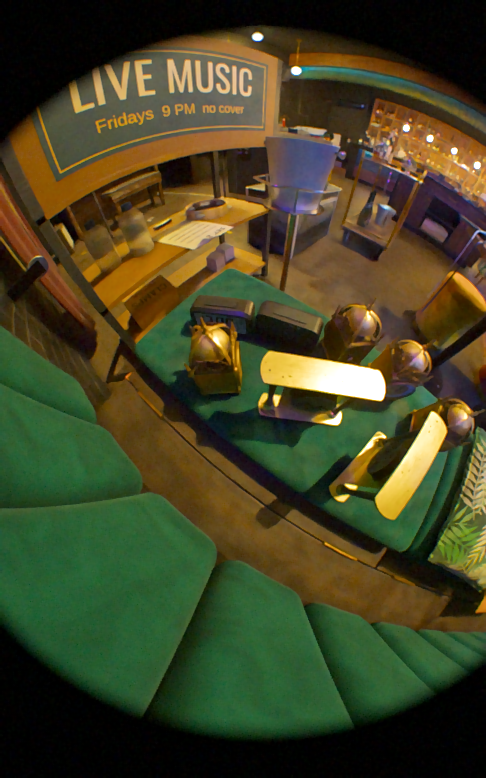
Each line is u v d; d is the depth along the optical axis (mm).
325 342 403
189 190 2147
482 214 938
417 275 1376
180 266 1224
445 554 203
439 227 1579
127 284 513
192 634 71
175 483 384
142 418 436
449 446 267
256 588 162
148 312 805
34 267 355
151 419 436
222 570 185
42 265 385
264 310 369
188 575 126
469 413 222
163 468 395
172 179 2307
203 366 273
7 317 265
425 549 252
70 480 121
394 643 92
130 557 99
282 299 483
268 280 1166
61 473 113
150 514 180
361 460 331
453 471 322
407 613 226
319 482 322
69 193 177
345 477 319
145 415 439
